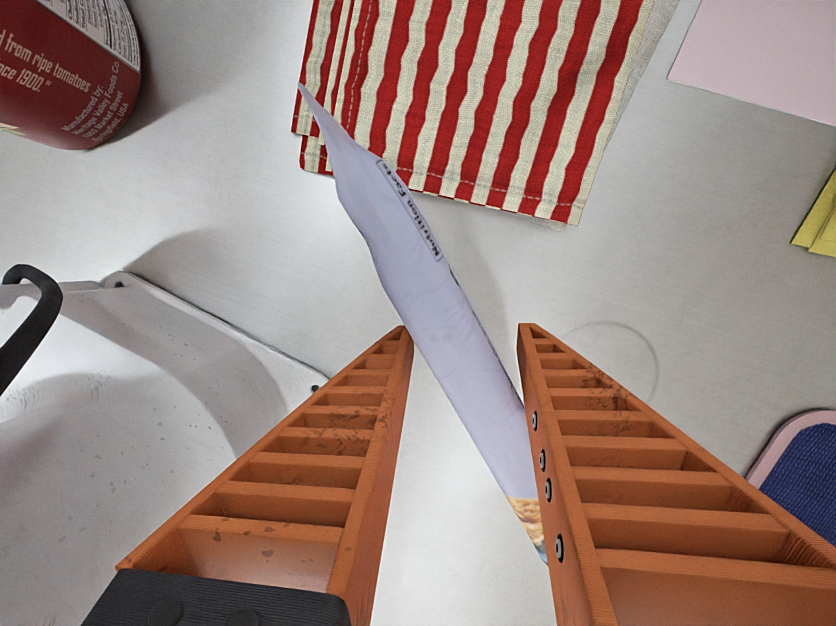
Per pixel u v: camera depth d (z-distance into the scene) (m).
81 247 0.241
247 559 0.075
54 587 0.112
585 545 0.062
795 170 0.190
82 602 0.119
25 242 0.245
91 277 0.245
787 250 0.197
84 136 0.210
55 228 0.241
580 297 0.214
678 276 0.206
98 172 0.230
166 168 0.225
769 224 0.196
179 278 0.238
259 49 0.206
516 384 0.228
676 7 0.179
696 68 0.185
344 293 0.228
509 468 0.117
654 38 0.181
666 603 0.060
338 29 0.194
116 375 0.170
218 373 0.192
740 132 0.189
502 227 0.211
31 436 0.138
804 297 0.201
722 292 0.205
